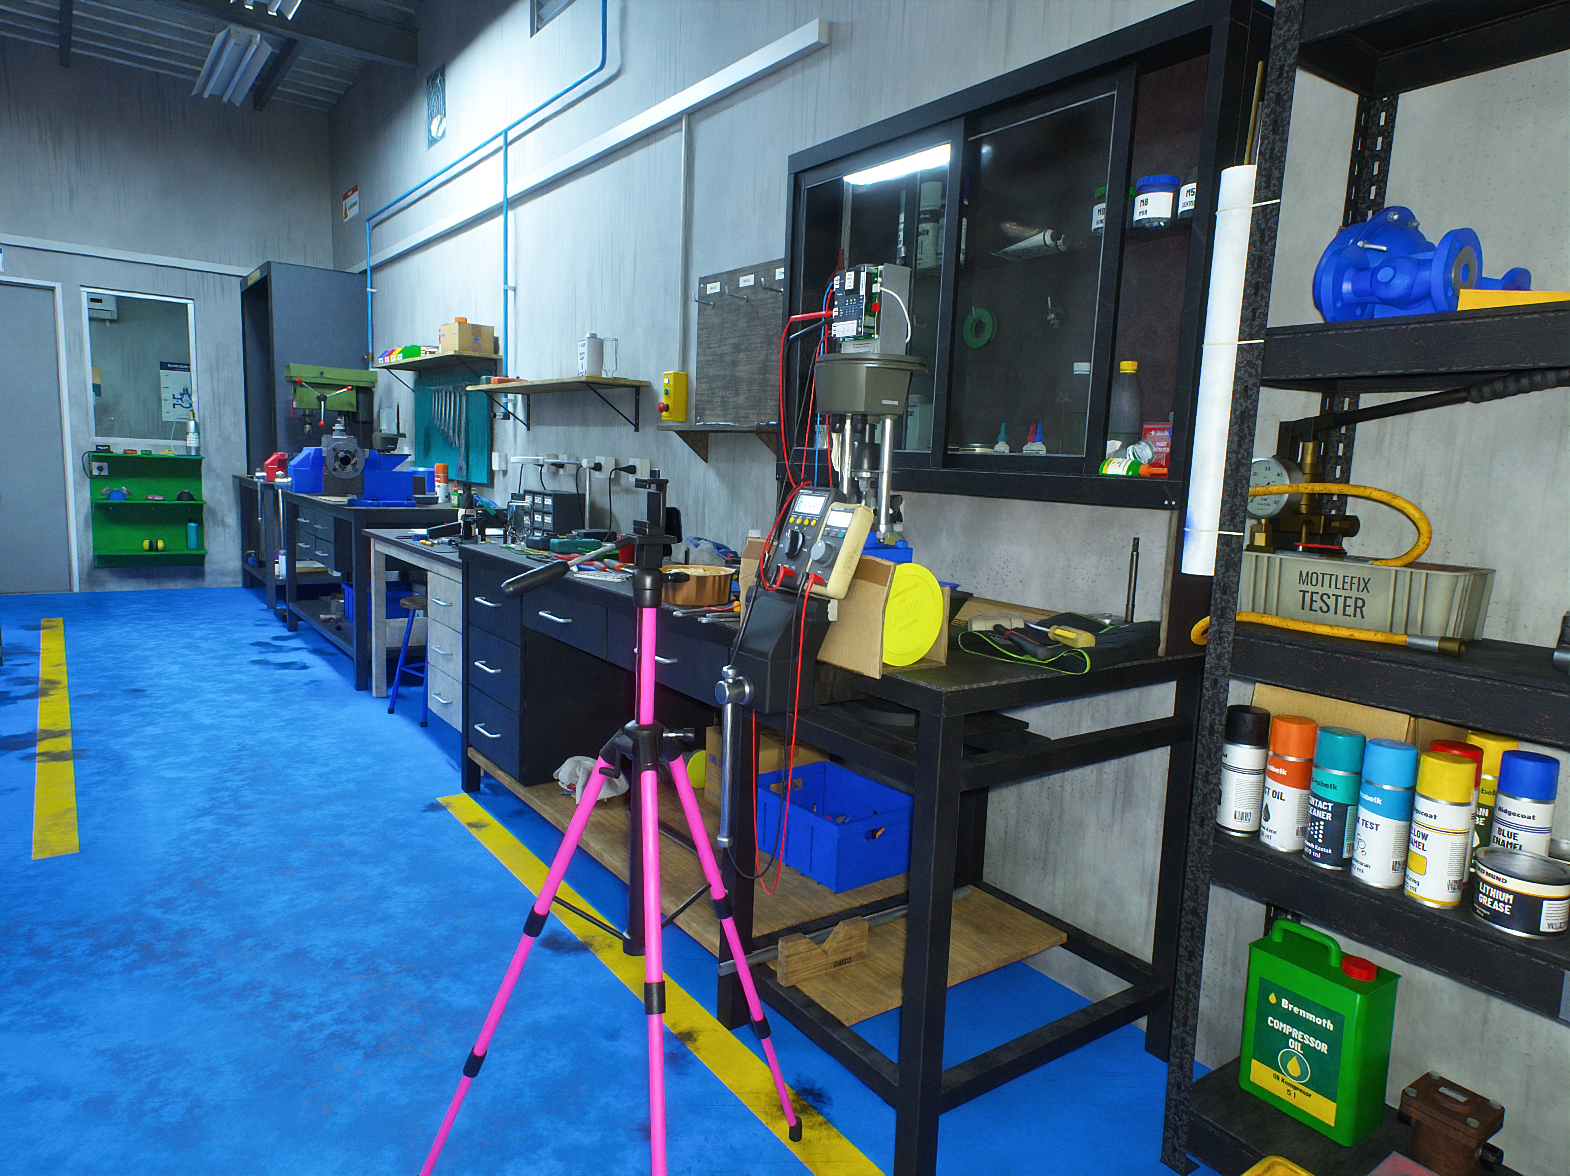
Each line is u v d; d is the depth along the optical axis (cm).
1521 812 138.2
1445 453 160.1
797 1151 168.9
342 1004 207.3
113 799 317.2
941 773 150.4
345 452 452.1
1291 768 152.3
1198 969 163.4
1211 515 157.8
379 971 220.4
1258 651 153.0
